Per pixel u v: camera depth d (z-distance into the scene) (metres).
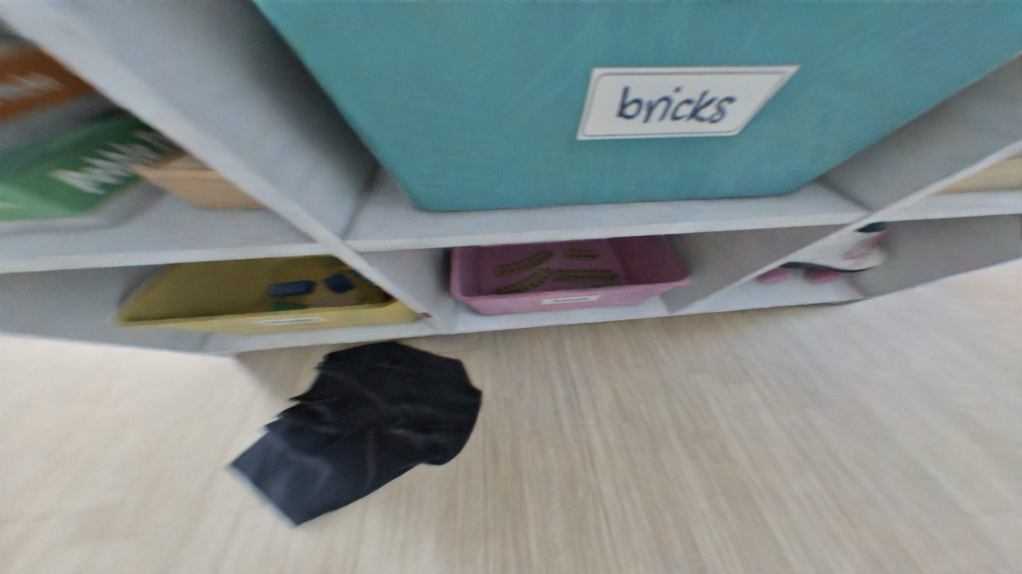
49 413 0.461
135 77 0.089
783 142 0.171
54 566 0.344
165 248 0.184
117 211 0.199
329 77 0.112
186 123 0.104
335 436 0.440
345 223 0.196
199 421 0.456
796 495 0.401
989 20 0.114
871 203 0.223
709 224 0.216
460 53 0.108
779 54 0.119
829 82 0.134
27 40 0.197
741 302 0.550
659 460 0.428
